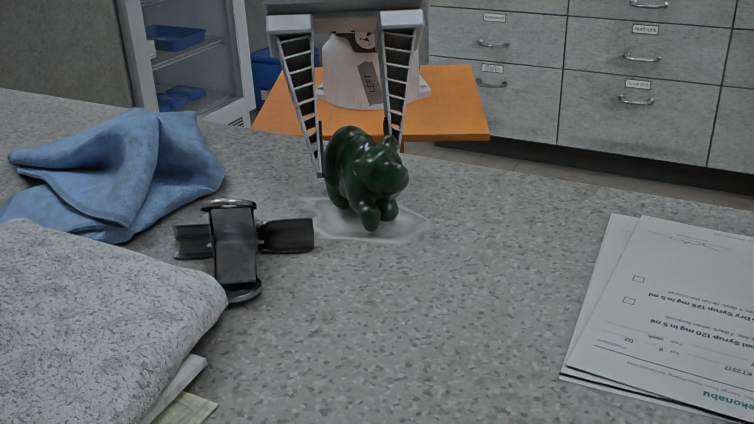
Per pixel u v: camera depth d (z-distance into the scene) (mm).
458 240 391
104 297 294
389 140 396
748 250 368
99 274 307
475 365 298
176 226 384
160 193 423
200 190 441
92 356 266
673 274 351
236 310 339
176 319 289
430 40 2610
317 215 422
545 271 361
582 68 2403
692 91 2274
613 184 2505
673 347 301
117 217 390
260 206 435
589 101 2440
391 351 308
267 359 306
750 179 2372
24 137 554
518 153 2718
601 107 2430
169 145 432
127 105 2322
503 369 295
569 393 281
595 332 311
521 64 2503
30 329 270
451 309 334
